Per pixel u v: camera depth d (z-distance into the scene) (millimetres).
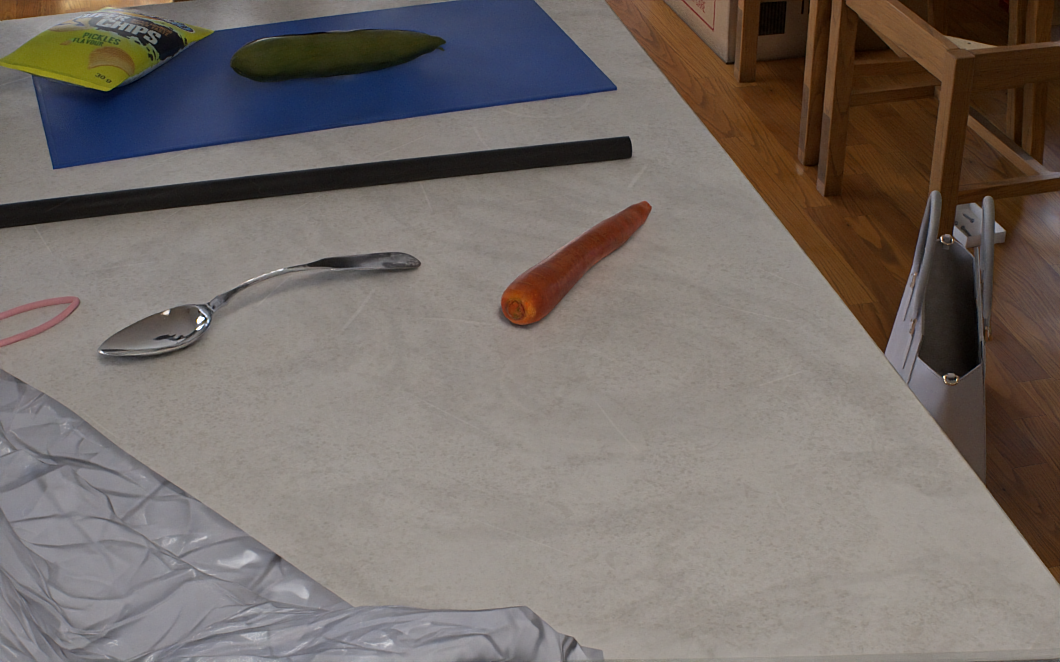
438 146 1308
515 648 709
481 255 1169
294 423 1004
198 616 787
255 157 1292
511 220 1210
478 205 1229
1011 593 877
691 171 1275
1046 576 888
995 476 2512
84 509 848
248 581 879
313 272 1149
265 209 1223
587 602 874
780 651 843
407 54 1415
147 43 1391
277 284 1136
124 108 1360
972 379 2358
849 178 3311
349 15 1522
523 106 1368
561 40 1475
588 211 1222
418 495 948
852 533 920
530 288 1080
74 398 1024
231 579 879
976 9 4067
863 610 868
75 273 1148
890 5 2895
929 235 2393
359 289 1131
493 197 1239
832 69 3125
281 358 1062
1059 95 3655
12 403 1009
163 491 945
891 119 3537
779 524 927
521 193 1244
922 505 940
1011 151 2978
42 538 833
